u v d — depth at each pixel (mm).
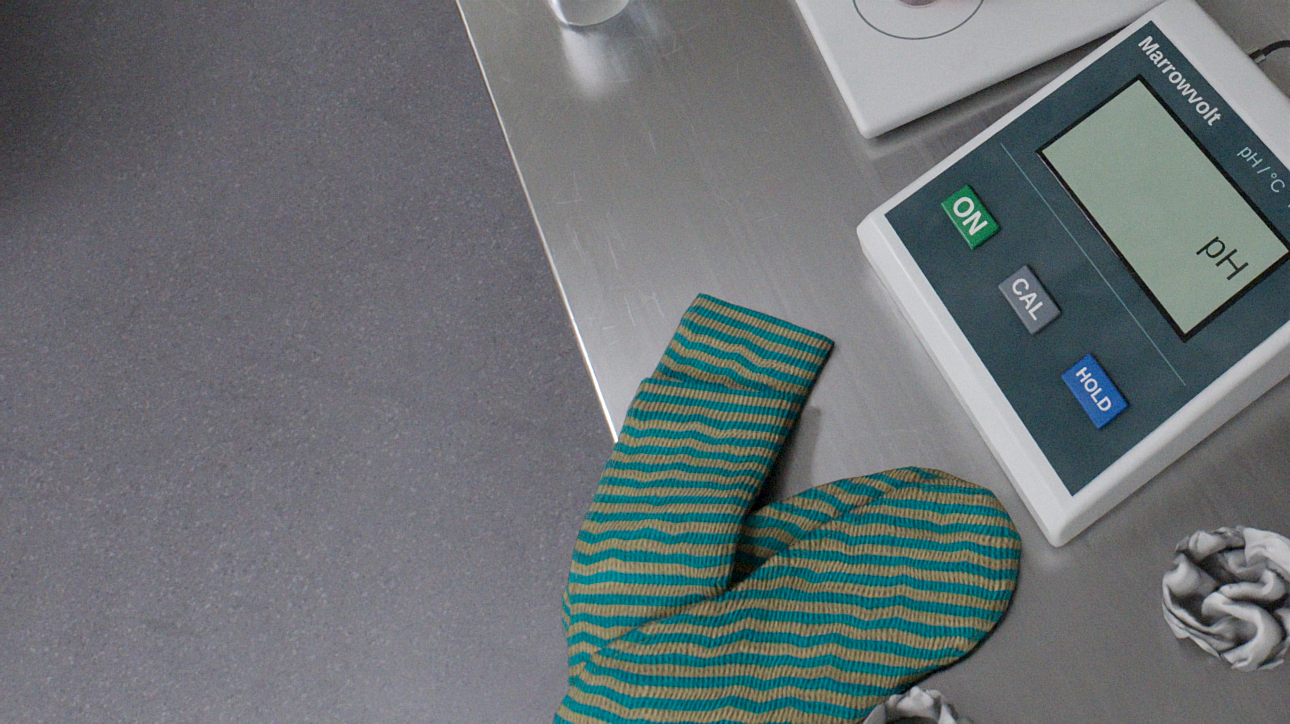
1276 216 541
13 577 1347
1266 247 534
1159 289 531
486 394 1471
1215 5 692
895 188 621
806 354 559
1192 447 541
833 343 568
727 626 470
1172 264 536
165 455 1428
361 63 1770
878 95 637
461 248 1589
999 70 648
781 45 676
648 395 540
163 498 1398
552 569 1350
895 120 630
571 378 1482
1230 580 504
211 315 1534
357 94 1737
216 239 1598
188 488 1405
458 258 1580
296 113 1718
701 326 567
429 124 1706
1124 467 497
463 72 1760
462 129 1701
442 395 1470
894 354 567
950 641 482
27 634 1312
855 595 488
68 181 1652
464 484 1406
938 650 481
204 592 1337
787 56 672
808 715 468
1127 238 546
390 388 1476
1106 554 514
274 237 1600
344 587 1340
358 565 1353
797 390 550
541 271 1569
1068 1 674
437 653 1299
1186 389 508
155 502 1396
